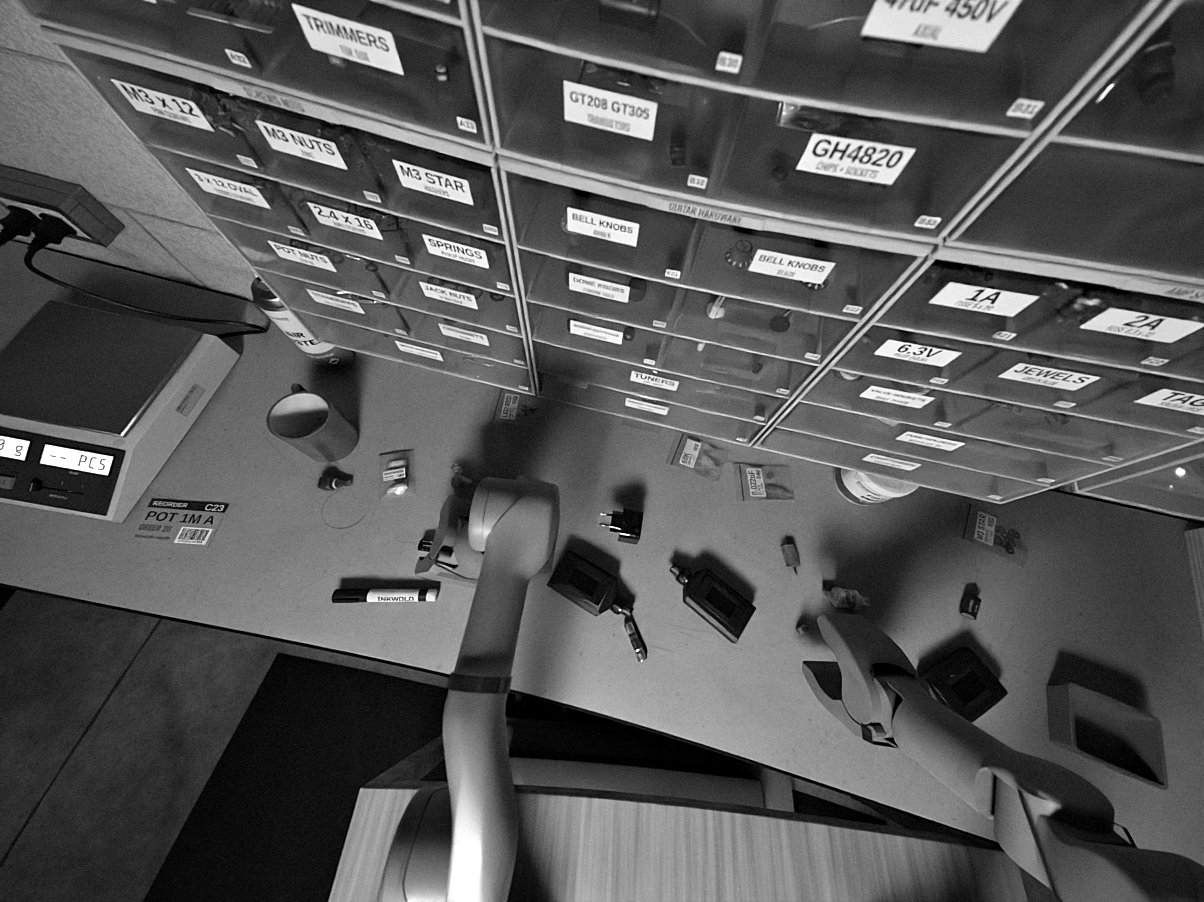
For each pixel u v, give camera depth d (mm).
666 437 825
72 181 722
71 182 724
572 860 626
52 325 750
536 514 374
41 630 1438
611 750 1250
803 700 670
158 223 757
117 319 762
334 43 303
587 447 807
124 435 692
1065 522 807
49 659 1410
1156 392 401
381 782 665
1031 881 1345
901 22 234
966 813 636
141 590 680
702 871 631
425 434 798
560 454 798
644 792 1137
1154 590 770
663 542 746
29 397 703
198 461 757
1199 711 705
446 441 795
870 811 1374
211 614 672
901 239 326
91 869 1242
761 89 267
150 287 880
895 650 588
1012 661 713
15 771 1310
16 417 705
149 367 733
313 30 300
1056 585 763
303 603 682
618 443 814
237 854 1259
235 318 866
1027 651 720
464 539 514
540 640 677
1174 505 577
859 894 635
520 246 402
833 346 429
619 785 1139
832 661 693
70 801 1291
